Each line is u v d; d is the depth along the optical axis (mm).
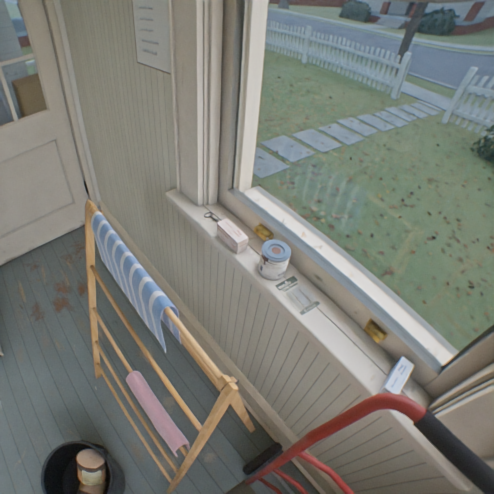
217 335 1488
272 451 1194
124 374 1623
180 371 1640
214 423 685
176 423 1460
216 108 807
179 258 1452
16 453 1306
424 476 660
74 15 1213
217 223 921
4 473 1238
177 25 679
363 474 911
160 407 1002
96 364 1514
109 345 1732
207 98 784
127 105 1185
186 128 883
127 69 1044
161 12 715
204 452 1367
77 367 1638
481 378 459
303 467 1282
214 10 607
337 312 776
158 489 1249
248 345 1246
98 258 2154
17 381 1560
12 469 1254
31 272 2072
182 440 925
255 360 1254
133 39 910
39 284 2005
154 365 869
